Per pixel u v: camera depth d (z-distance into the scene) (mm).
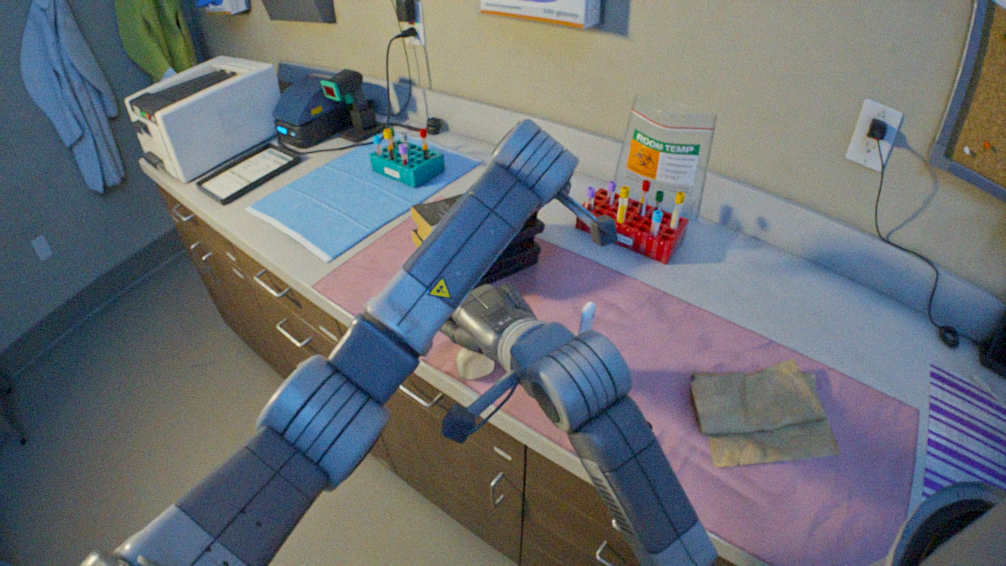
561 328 445
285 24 1476
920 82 563
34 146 1501
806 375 639
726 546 491
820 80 678
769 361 680
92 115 1608
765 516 506
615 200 925
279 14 1377
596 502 673
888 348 680
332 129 1273
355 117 1253
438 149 1190
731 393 603
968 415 559
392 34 1219
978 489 150
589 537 767
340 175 1116
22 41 1254
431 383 722
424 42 1166
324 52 1436
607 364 378
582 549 822
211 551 229
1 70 1225
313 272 862
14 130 1390
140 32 1555
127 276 2128
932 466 512
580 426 382
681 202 819
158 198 2134
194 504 246
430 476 1130
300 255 900
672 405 635
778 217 847
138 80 1805
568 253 879
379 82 1331
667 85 865
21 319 1678
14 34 1207
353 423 368
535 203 427
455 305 397
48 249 1714
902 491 496
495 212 413
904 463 525
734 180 877
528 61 1025
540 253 881
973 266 634
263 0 1363
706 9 733
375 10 1202
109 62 1650
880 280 766
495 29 1025
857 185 729
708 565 360
